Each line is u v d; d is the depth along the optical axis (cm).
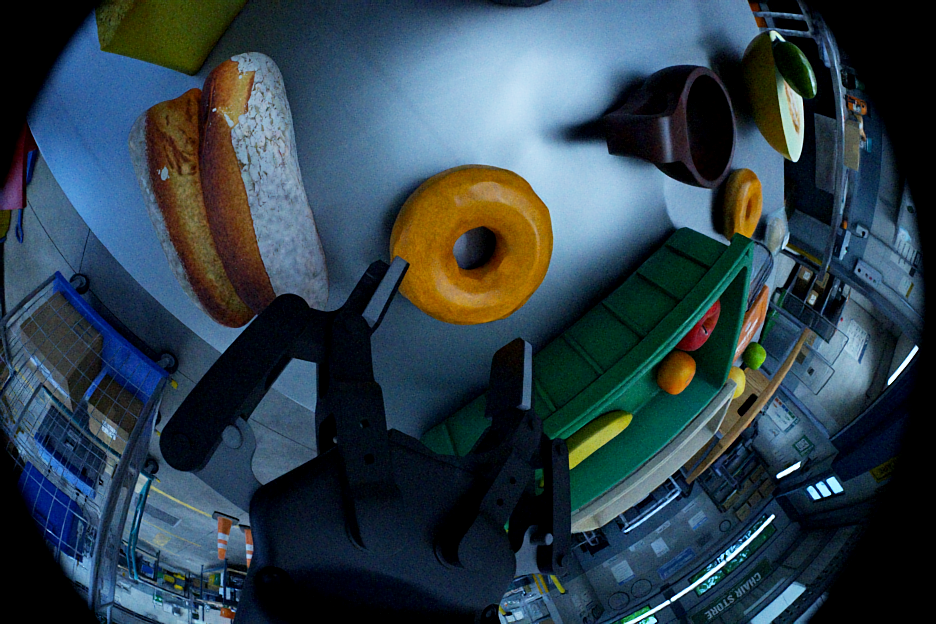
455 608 5.2
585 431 33.7
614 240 22.5
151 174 7.7
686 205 22.9
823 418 148.4
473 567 5.6
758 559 208.6
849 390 133.8
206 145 8.6
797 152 15.0
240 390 5.6
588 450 32.5
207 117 8.0
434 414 27.1
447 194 13.9
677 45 13.5
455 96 14.1
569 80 14.7
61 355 36.3
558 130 16.6
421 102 13.9
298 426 136.6
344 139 13.9
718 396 35.4
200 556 240.4
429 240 14.7
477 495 7.6
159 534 186.9
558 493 9.6
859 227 54.1
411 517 6.4
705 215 24.4
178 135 7.7
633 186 20.2
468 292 17.2
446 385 25.4
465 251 19.5
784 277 271.8
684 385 31.3
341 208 15.9
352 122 13.5
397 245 15.1
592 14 11.9
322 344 8.1
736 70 15.0
